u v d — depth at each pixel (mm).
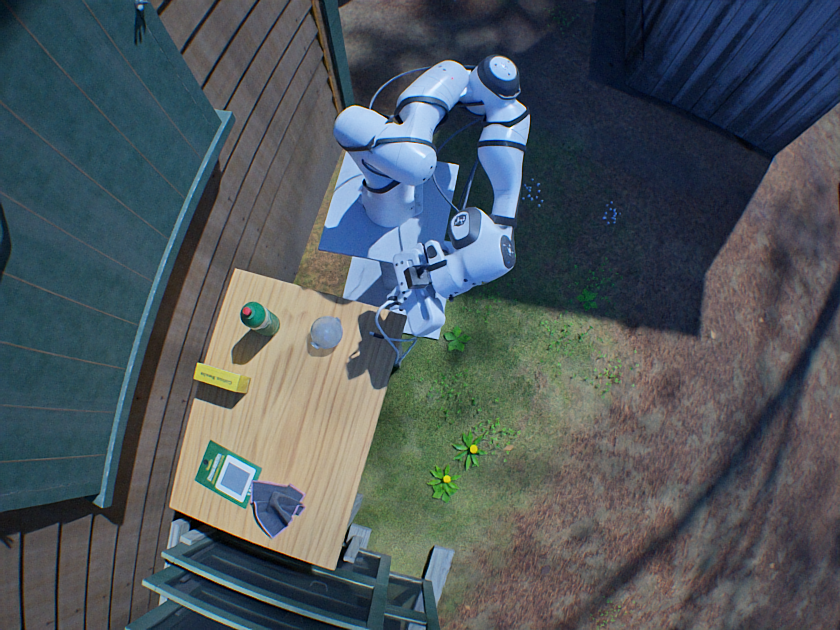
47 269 613
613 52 2460
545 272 2185
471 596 1912
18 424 591
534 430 2054
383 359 1299
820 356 2113
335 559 1197
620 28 2507
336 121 1005
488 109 1101
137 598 1175
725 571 1901
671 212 2254
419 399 2078
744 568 1898
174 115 840
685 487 1996
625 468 2019
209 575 1102
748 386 2085
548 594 1910
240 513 1217
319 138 1929
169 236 981
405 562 1944
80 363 757
